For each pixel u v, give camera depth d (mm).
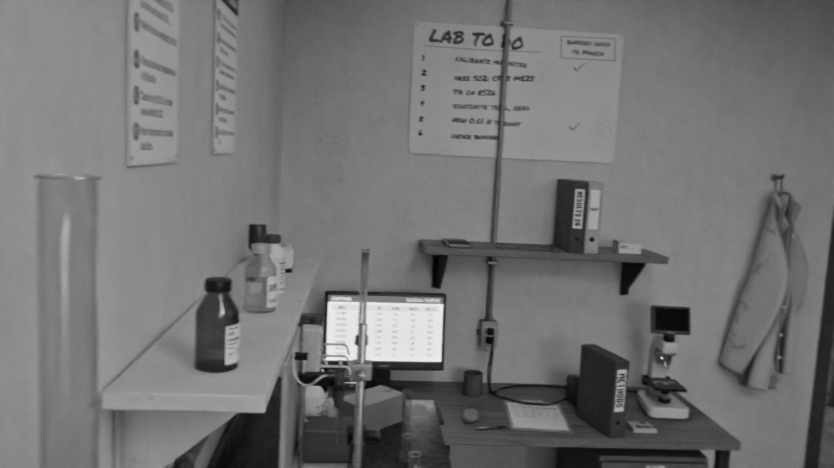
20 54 727
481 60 3090
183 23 1361
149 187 1187
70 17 845
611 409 2667
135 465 1085
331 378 1800
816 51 3192
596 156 3173
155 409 995
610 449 2808
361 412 1034
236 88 1946
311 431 1964
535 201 3183
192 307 1506
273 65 2697
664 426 2831
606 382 2699
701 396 3344
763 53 3177
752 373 3199
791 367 3182
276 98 2830
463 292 3208
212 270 1728
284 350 1251
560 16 3097
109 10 970
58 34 814
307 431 1963
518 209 3182
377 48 3059
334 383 1769
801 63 3194
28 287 766
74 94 865
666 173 3209
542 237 3204
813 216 3280
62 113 833
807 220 3280
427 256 3178
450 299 3208
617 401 2668
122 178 1052
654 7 3120
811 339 3349
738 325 3225
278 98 2895
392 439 2191
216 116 1673
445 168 3139
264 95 2491
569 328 3262
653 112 3173
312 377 1797
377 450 2106
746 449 3391
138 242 1140
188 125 1433
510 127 3132
